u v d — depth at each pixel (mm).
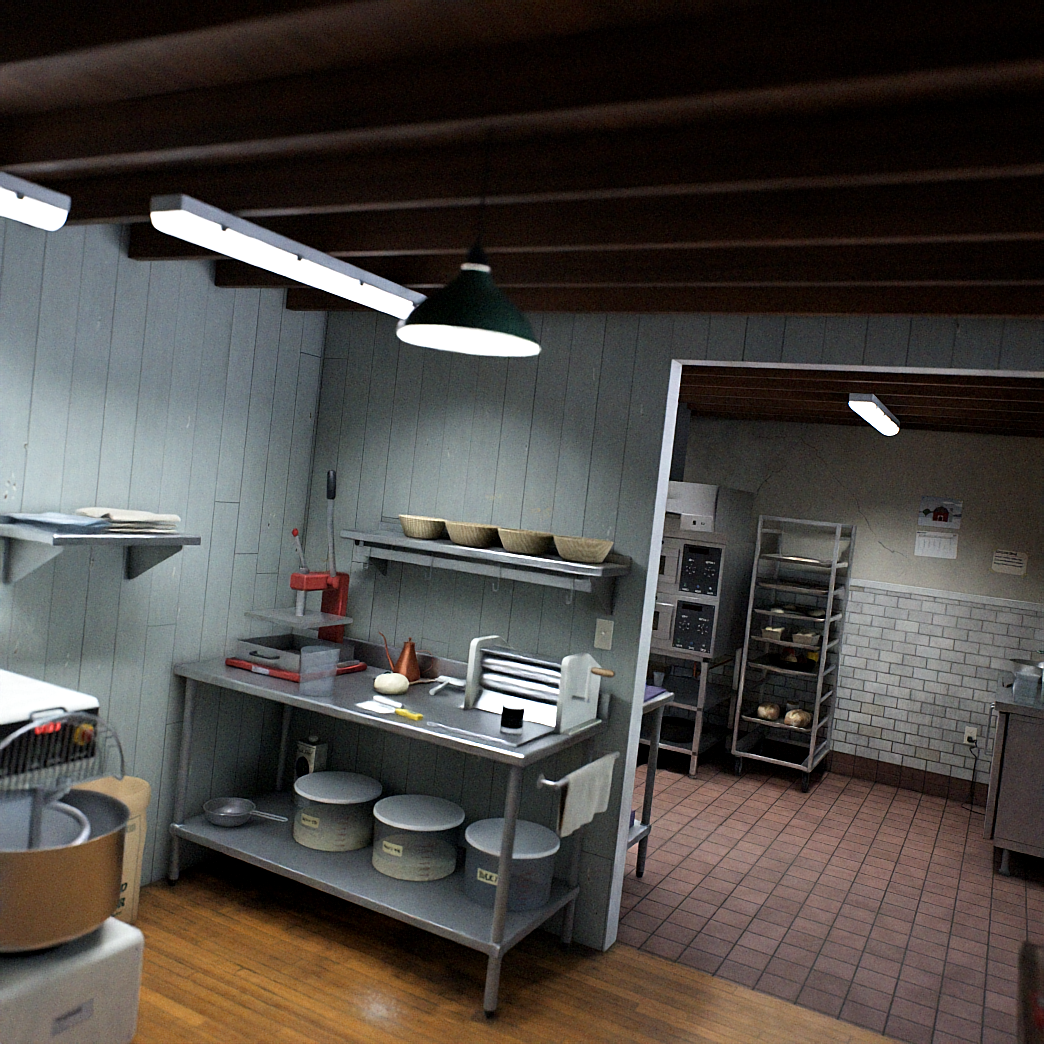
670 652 6152
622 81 1594
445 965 3396
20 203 2481
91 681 3434
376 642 4162
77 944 2519
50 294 3122
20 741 2489
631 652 3600
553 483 3770
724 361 3463
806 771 5975
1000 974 3803
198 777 3953
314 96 1911
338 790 3769
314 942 3457
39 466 3157
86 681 3415
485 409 3925
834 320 3274
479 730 3202
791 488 6773
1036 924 4344
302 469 4306
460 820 3583
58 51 1654
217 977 3155
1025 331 2998
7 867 2304
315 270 2925
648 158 2006
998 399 4455
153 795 3750
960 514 6250
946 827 5639
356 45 1771
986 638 6165
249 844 3662
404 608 4096
